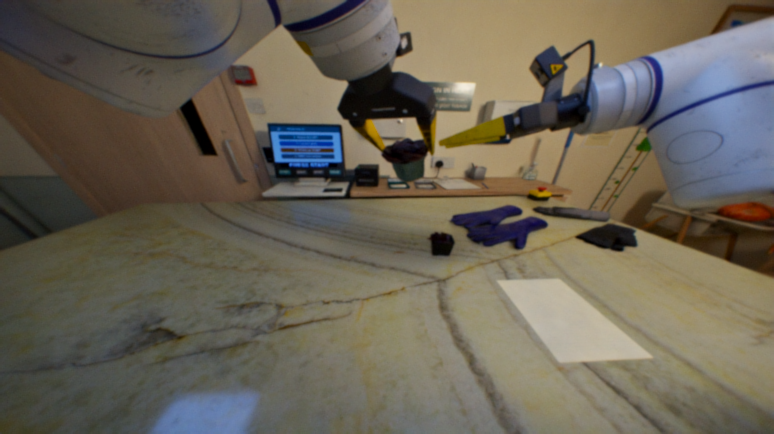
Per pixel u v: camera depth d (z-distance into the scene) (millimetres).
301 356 335
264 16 156
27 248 614
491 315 415
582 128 313
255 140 1325
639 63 262
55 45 111
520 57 1195
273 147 1205
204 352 339
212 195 1520
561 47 1184
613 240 683
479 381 305
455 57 1172
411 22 1076
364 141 1389
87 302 430
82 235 691
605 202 1828
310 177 1265
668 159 271
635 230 759
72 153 1297
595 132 317
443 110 1319
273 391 290
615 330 387
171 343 352
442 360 332
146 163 1362
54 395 282
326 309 423
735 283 515
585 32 1154
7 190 1390
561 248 658
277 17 164
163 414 265
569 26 1134
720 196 234
